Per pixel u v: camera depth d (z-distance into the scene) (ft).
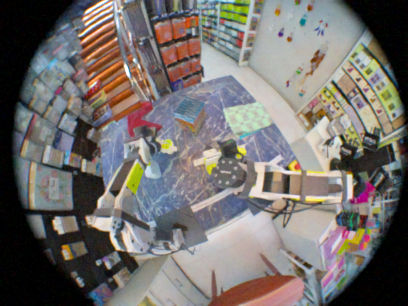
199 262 3.132
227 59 8.059
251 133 2.195
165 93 3.369
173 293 1.389
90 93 3.042
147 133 1.263
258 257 3.138
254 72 7.398
